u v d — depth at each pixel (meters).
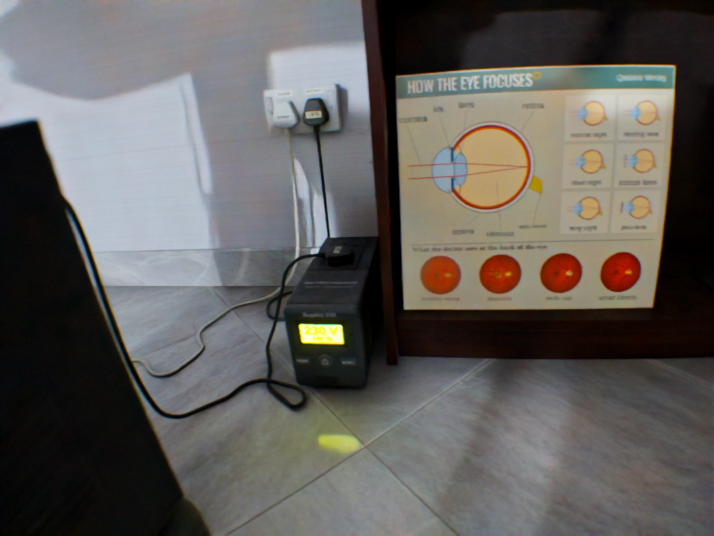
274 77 0.809
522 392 0.609
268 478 0.511
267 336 0.809
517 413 0.572
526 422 0.555
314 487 0.495
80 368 0.282
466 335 0.674
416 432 0.560
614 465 0.473
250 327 0.845
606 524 0.407
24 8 0.812
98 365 0.297
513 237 0.618
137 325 0.891
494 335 0.666
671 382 0.584
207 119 0.867
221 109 0.853
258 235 0.969
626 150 0.557
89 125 0.915
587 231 0.598
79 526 0.274
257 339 0.802
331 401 0.630
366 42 0.490
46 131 0.940
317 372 0.636
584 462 0.484
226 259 0.994
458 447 0.530
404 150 0.608
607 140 0.558
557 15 0.656
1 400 0.225
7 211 0.227
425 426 0.568
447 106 0.581
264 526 0.451
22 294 0.239
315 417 0.602
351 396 0.636
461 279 0.649
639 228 0.584
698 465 0.449
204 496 0.491
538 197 0.596
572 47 0.673
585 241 0.603
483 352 0.683
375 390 0.643
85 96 0.886
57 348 0.264
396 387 0.645
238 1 0.755
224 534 0.443
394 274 0.655
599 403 0.569
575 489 0.453
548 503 0.442
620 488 0.444
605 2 0.632
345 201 0.897
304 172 0.884
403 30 0.708
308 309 0.592
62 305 0.267
